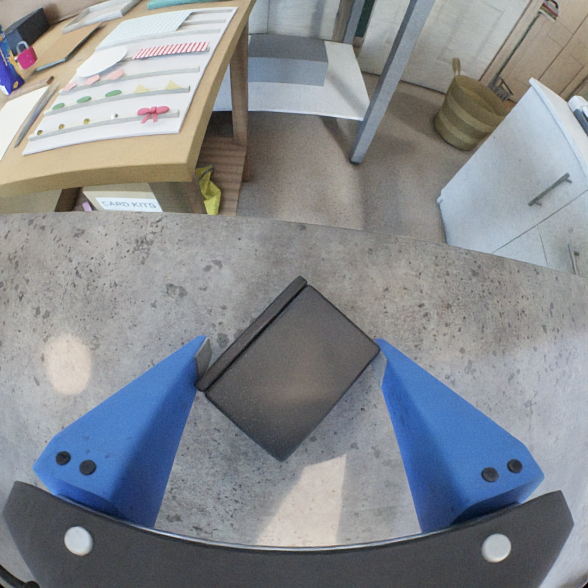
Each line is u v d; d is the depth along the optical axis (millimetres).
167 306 137
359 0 913
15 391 110
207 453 119
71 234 141
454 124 1229
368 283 151
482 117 1074
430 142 1336
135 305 135
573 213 475
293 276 148
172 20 270
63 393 116
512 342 151
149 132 212
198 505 111
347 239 157
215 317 138
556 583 87
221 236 150
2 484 88
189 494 112
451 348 146
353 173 1200
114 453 52
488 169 813
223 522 109
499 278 163
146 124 214
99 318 130
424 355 143
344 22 1380
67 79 238
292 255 151
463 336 149
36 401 112
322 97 1015
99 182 222
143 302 136
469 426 64
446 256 162
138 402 74
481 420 66
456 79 1075
